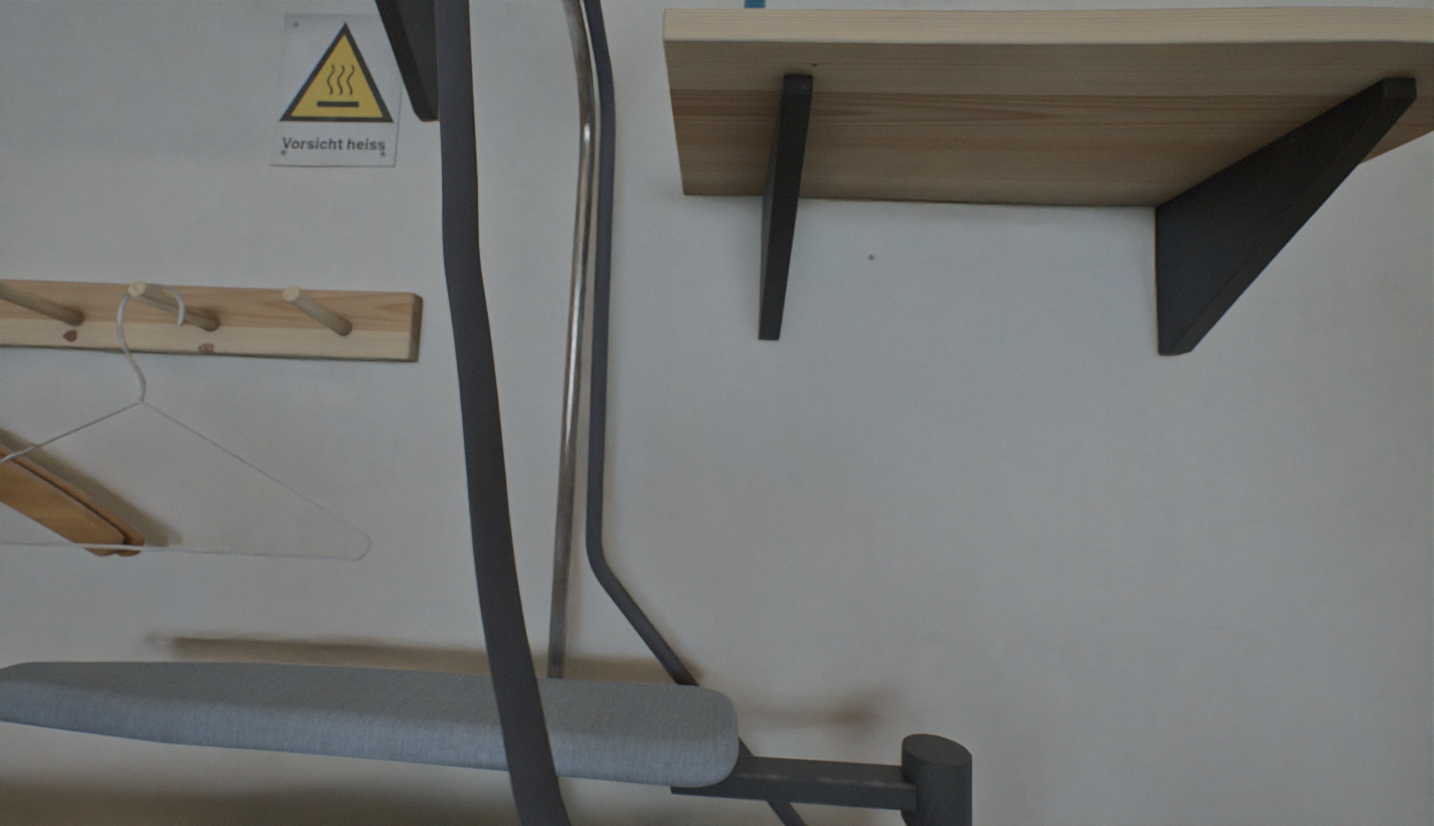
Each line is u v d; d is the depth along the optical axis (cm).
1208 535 48.0
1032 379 49.8
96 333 52.1
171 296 47.4
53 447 53.5
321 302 51.4
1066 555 48.4
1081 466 49.0
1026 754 47.2
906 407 50.1
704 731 34.1
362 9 55.9
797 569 49.4
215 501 52.3
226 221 54.6
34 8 57.5
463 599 50.5
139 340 51.9
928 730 47.7
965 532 49.0
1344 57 32.0
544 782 15.9
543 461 51.2
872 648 48.5
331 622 50.8
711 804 48.0
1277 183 39.5
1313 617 47.1
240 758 50.2
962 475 49.4
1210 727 46.7
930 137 41.2
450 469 51.5
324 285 53.6
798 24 32.3
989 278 50.8
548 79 54.3
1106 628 47.8
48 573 52.4
